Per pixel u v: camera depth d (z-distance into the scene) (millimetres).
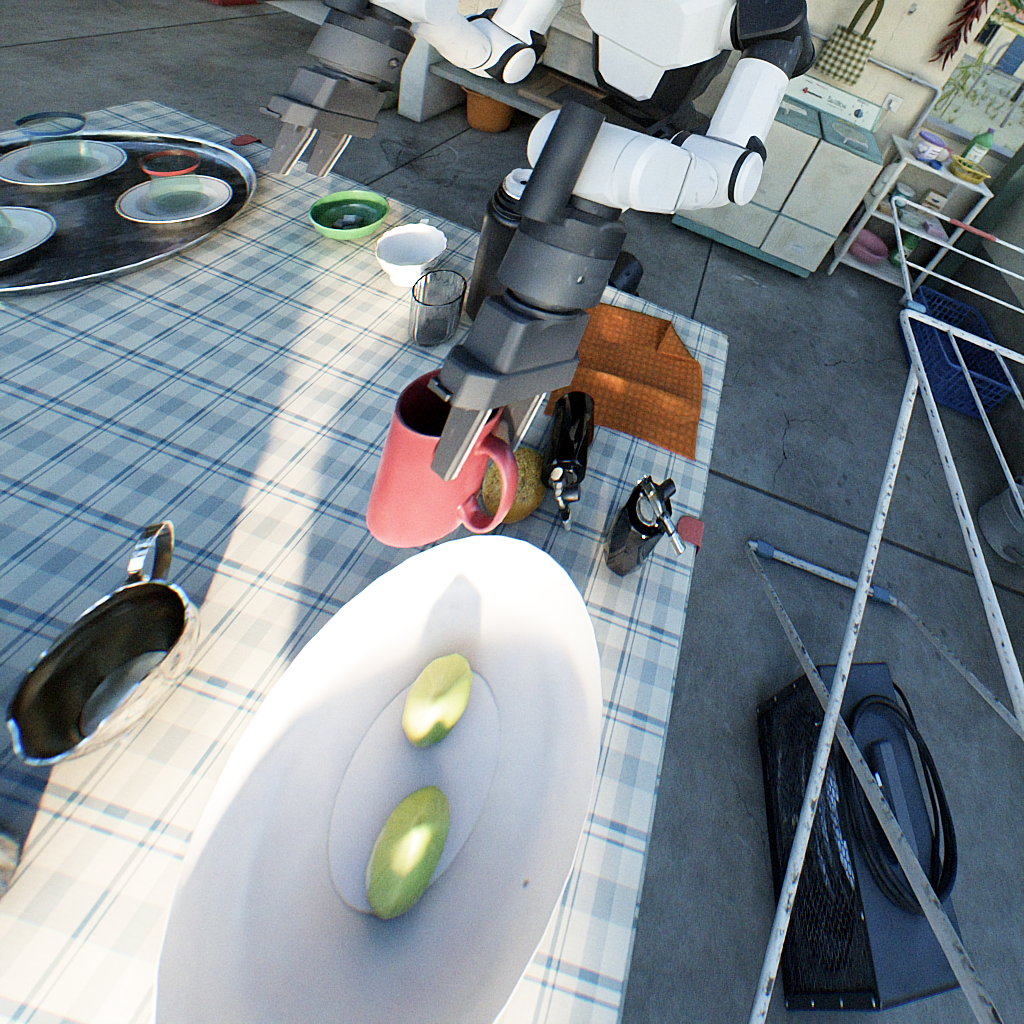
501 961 295
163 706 348
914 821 726
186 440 475
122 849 301
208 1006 260
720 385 774
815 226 2118
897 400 1855
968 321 2315
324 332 612
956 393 2016
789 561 1206
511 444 368
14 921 274
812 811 620
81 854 296
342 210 768
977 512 1559
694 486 623
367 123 563
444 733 367
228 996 267
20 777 308
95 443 449
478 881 330
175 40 2052
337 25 511
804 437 1553
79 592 376
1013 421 1835
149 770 326
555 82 2382
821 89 2254
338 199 762
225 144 809
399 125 2138
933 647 1179
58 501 411
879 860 680
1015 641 1264
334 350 598
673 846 788
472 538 441
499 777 373
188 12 2262
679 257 2094
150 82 1791
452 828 348
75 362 494
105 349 512
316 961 289
